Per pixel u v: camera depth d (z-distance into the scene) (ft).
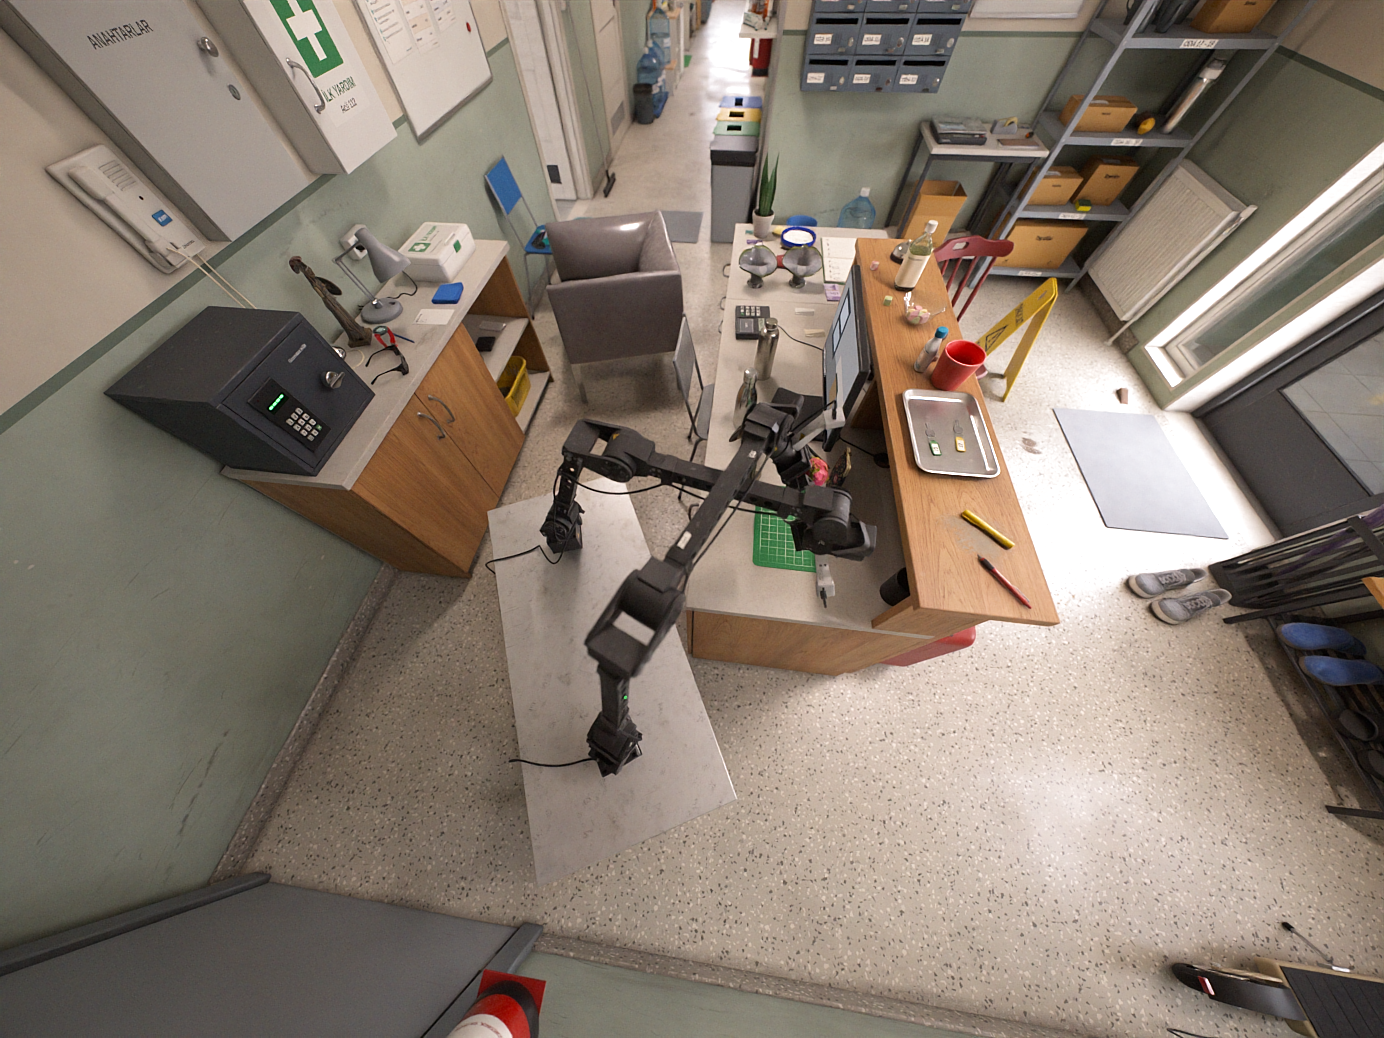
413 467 4.742
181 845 3.979
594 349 7.026
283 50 3.742
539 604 3.439
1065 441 7.420
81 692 3.224
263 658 4.546
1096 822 4.600
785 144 9.034
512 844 4.587
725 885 4.379
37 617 2.972
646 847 4.554
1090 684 5.333
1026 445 7.384
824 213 10.093
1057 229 8.761
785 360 4.967
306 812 4.770
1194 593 5.811
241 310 3.595
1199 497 6.737
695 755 2.859
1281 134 6.435
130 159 3.180
